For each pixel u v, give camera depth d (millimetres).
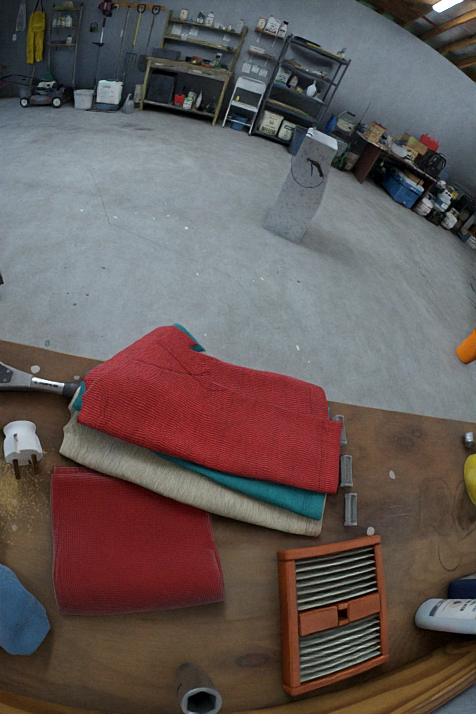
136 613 196
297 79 3247
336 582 247
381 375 1767
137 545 223
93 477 245
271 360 1559
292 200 2005
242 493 276
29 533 203
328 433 337
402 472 354
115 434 251
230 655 192
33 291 1342
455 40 2032
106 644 171
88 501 231
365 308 2099
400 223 3653
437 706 116
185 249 1838
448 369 2083
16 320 1230
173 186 2262
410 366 1919
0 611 138
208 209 2190
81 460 247
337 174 3969
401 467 358
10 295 1285
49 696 123
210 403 311
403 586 265
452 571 288
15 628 135
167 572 208
